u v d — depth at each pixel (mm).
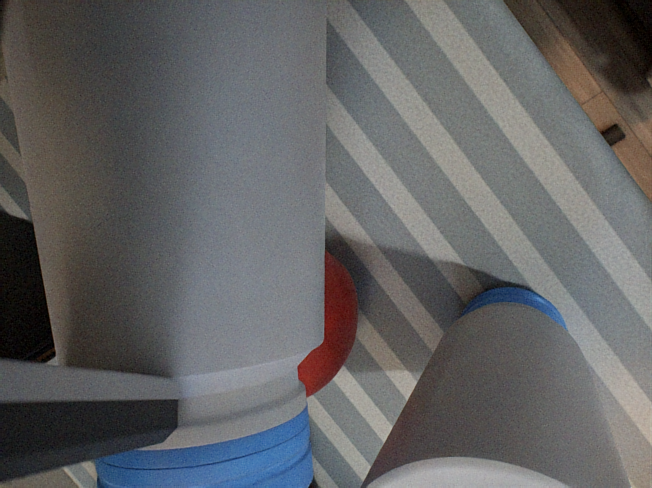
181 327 78
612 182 175
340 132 200
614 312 188
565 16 898
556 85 173
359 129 197
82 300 80
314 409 251
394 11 179
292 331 87
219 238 79
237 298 80
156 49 76
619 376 195
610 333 191
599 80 913
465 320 169
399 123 191
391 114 191
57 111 78
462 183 191
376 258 213
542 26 915
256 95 82
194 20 77
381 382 233
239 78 80
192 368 78
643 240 177
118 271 77
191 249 78
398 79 186
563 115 173
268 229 83
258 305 82
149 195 76
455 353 146
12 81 86
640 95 900
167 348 78
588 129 174
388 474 106
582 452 105
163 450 82
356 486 259
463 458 99
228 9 79
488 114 180
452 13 173
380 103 191
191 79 77
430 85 183
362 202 207
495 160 184
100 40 75
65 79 77
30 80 81
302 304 89
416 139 191
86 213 78
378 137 195
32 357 180
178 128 77
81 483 340
